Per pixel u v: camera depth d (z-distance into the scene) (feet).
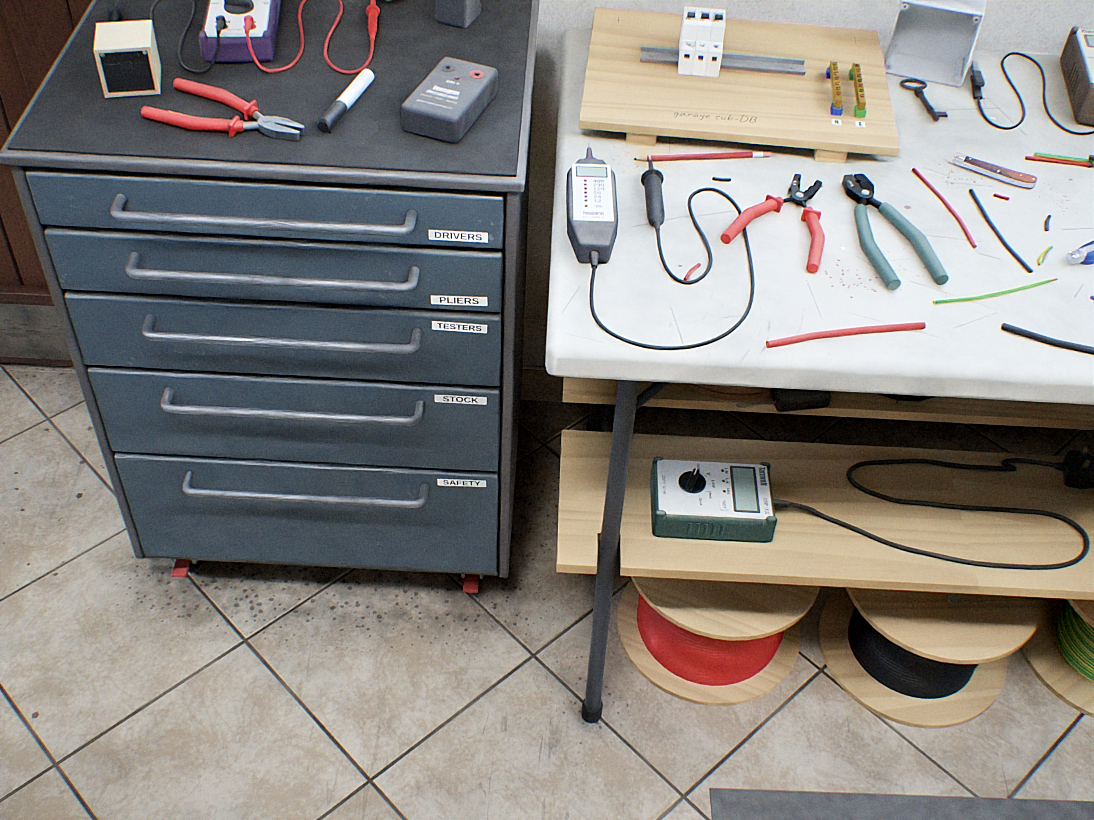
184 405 5.371
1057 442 7.701
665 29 5.614
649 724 6.192
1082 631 6.343
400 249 4.869
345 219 4.757
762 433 7.653
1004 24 5.896
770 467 5.854
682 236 4.706
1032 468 5.919
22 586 6.631
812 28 5.676
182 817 5.751
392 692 6.260
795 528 5.597
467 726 6.143
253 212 4.748
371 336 5.188
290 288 5.015
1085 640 6.347
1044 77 5.635
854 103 5.232
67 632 6.433
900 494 5.768
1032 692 6.415
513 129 4.820
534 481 7.298
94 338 5.250
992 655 5.819
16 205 6.968
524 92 5.038
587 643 6.516
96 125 4.722
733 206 4.855
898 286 4.519
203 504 6.017
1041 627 6.666
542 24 5.980
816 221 4.728
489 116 4.878
